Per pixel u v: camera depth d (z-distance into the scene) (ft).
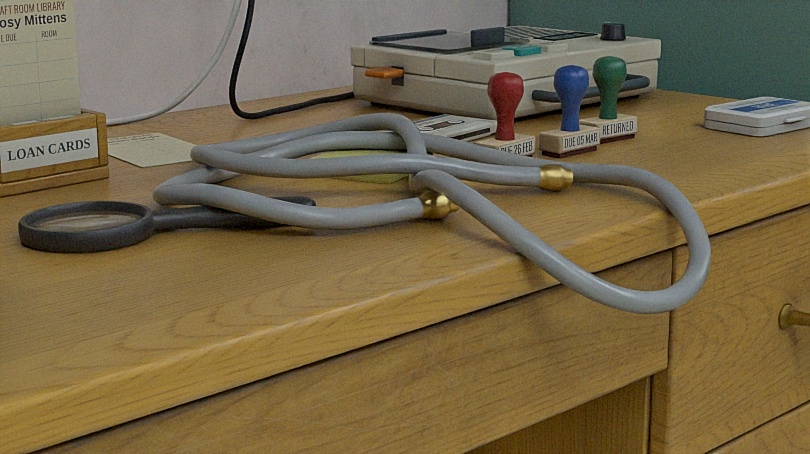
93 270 2.704
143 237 2.895
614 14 5.154
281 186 3.406
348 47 4.987
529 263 2.824
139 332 2.343
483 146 3.556
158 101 4.459
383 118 3.657
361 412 2.605
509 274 2.786
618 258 3.036
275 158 3.280
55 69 3.405
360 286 2.593
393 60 4.391
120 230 2.841
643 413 3.402
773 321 3.622
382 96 4.455
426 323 2.642
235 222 2.984
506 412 2.909
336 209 2.938
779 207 3.479
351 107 4.515
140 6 4.350
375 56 4.446
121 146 3.884
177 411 2.303
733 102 4.196
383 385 2.634
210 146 3.417
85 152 3.441
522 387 2.932
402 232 2.974
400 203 3.005
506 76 3.582
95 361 2.206
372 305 2.530
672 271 3.275
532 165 3.465
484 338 2.818
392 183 3.432
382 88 4.449
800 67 4.654
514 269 2.794
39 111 3.394
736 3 4.783
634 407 3.419
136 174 3.548
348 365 2.560
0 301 2.513
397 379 2.659
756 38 4.752
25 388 2.092
